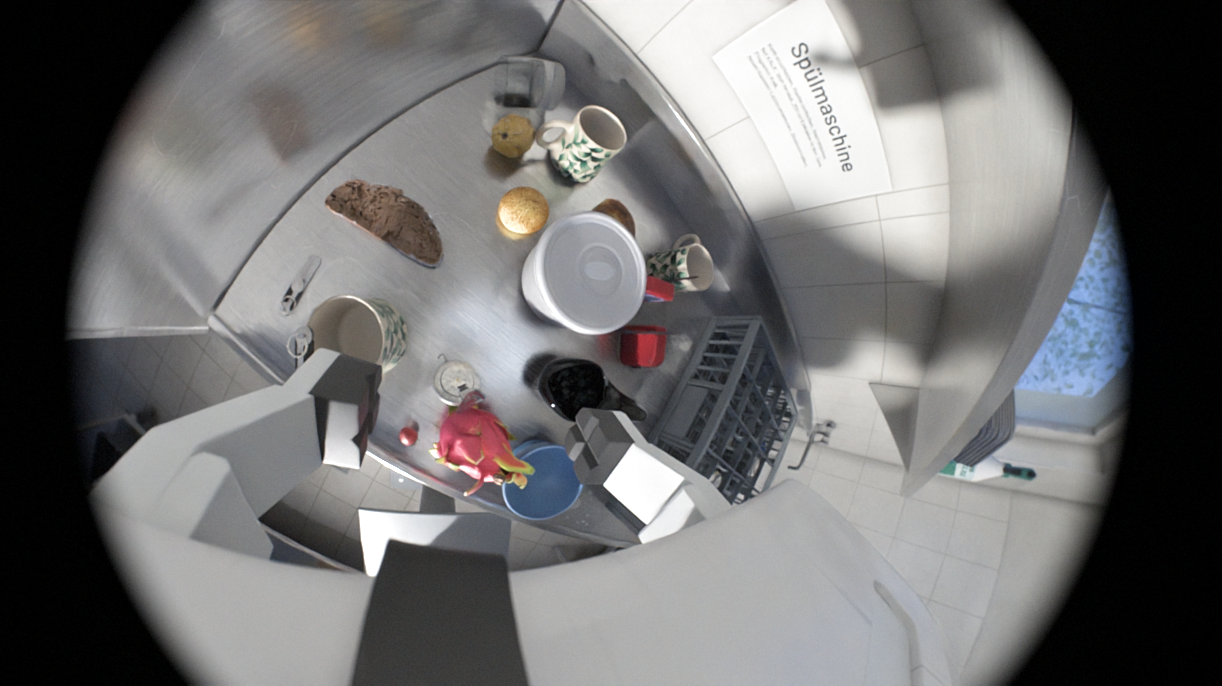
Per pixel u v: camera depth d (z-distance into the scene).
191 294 0.090
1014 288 0.063
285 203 0.167
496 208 0.328
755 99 0.261
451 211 0.296
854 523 0.746
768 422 0.606
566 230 0.274
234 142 0.066
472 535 0.462
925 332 0.334
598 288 0.301
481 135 0.300
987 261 0.099
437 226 0.289
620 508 0.435
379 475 0.867
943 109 0.094
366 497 0.824
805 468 1.094
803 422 1.024
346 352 0.232
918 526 0.517
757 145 0.328
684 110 0.344
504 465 0.249
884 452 0.745
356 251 0.235
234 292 0.144
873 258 0.334
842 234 0.350
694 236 0.441
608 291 0.309
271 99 0.072
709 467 0.473
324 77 0.101
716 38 0.212
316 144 0.154
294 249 0.188
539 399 0.383
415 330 0.286
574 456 0.075
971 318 0.146
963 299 0.168
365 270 0.245
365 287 0.247
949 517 0.428
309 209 0.191
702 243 0.573
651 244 0.485
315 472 0.699
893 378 0.484
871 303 0.402
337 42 0.082
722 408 0.430
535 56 0.319
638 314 0.476
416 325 0.286
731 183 0.422
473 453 0.242
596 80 0.344
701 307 0.578
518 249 0.352
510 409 0.360
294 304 0.191
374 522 0.351
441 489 0.299
